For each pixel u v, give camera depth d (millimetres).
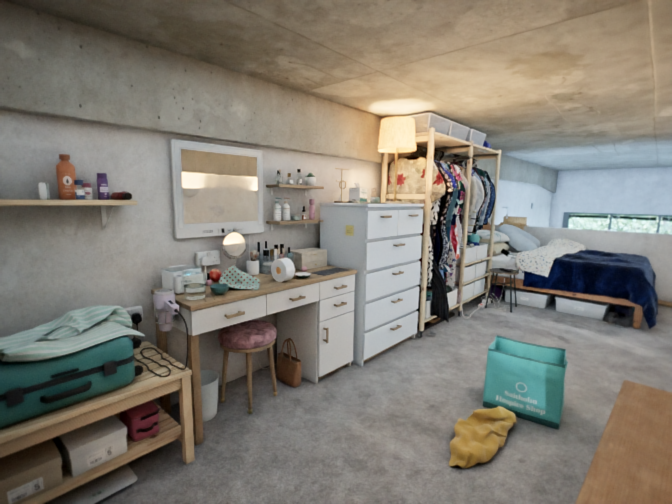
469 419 2003
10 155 1547
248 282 2118
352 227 2673
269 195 2582
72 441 1492
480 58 1951
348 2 1414
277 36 1719
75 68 1623
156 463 1727
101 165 1798
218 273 2194
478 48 1824
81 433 1543
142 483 1605
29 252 1629
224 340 2089
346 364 2769
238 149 2318
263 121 2392
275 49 1869
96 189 1794
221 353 2433
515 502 1531
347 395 2348
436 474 1681
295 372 2411
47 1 1436
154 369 1692
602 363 2865
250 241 2506
